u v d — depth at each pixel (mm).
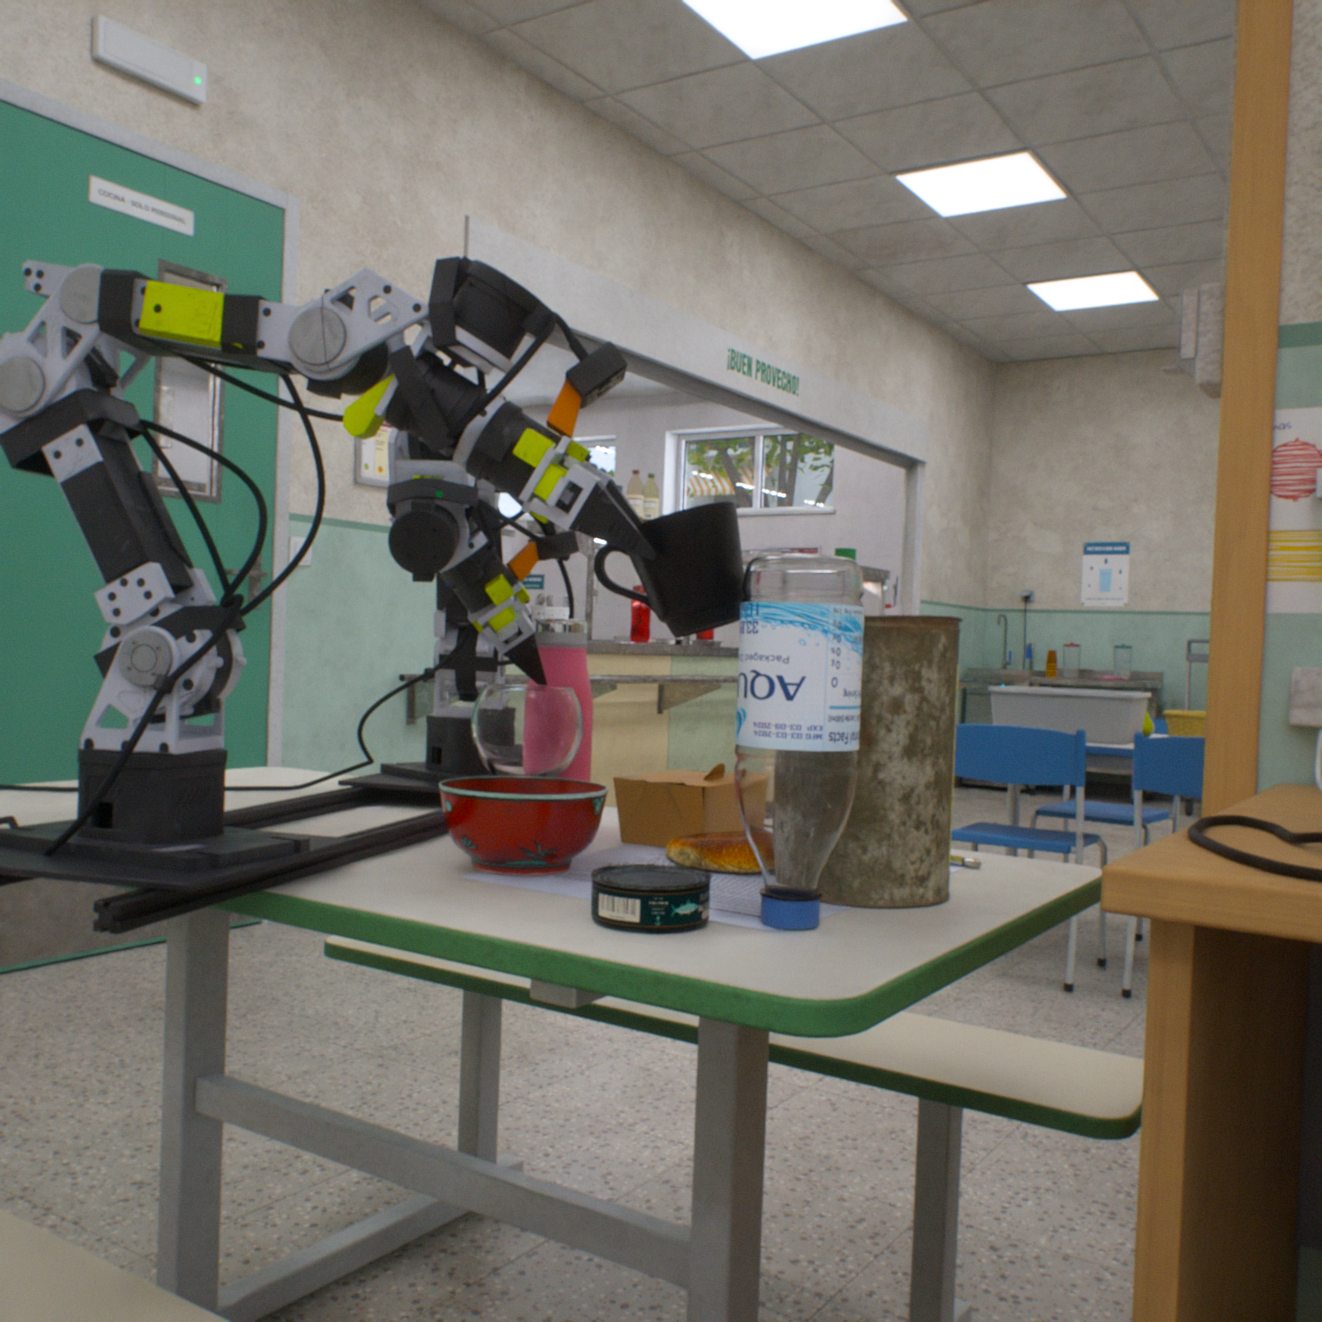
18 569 3108
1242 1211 950
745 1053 1082
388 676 4156
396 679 4187
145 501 998
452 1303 1656
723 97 4760
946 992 3292
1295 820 994
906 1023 1631
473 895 983
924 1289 1519
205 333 938
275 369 988
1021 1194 2062
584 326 4918
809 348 6526
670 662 5558
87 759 958
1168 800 8223
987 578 8893
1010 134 4996
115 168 3276
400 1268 1743
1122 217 5874
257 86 3631
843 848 994
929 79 4547
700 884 887
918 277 6921
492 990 1763
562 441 930
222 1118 1452
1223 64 4350
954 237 6241
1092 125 4883
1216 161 5196
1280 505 1326
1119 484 8410
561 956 819
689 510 920
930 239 6285
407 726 4238
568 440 930
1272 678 1330
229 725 3644
